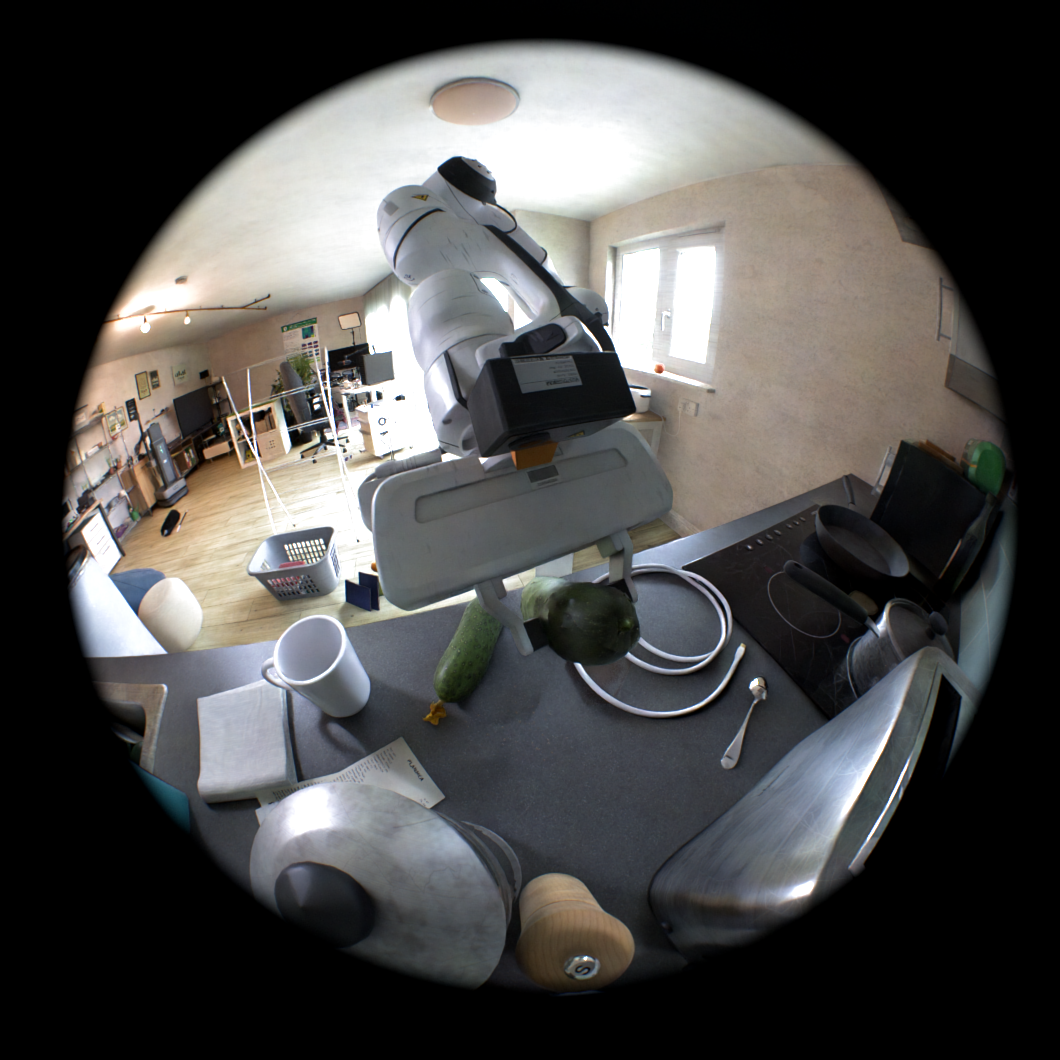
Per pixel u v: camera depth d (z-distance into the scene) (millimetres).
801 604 380
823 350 895
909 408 597
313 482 2747
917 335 452
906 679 92
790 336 1025
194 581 1419
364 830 59
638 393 1880
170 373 2555
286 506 2345
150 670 192
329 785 75
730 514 1666
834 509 560
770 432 1301
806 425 1098
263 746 189
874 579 368
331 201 1064
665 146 737
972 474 253
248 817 120
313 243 1641
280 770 170
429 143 751
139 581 918
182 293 1129
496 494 182
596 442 208
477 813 193
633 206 1529
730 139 517
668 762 230
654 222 1451
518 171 1164
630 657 334
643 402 1919
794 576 298
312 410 3346
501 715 280
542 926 51
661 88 327
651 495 210
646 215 1476
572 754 246
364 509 168
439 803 197
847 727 121
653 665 330
